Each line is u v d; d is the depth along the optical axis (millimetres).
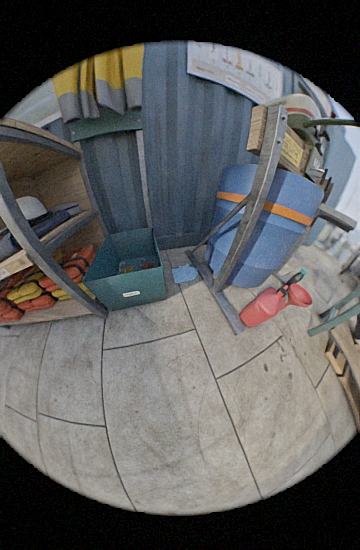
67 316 391
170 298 601
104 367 333
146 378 323
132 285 422
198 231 952
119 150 375
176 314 530
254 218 265
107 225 698
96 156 341
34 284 308
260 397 240
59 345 356
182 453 125
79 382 267
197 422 210
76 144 232
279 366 309
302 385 214
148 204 635
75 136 194
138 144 352
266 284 673
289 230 305
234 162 534
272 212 297
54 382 228
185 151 449
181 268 775
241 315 491
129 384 301
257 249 425
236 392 273
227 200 417
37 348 305
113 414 210
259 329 450
